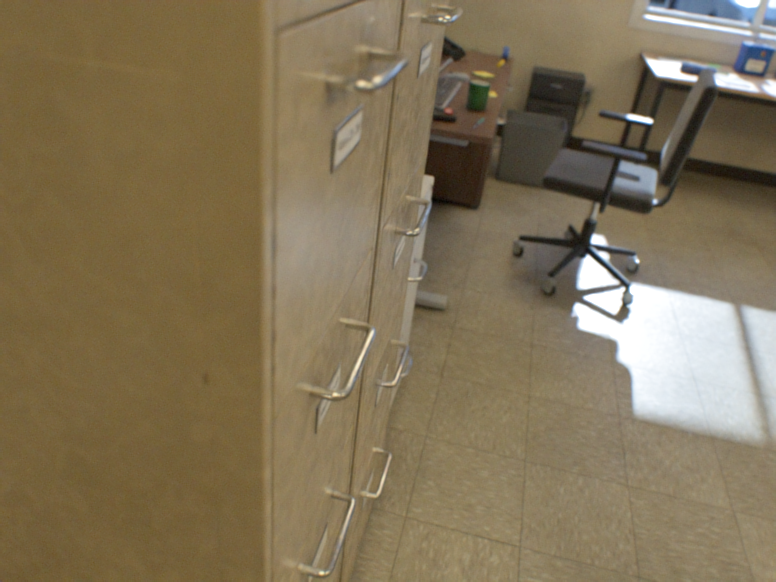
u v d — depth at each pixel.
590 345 2.367
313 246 0.529
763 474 1.872
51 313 0.490
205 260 0.427
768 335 2.568
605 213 3.498
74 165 0.412
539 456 1.844
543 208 3.460
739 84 3.379
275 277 0.448
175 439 0.533
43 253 0.459
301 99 0.420
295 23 0.391
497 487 1.726
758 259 3.202
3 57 0.382
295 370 0.557
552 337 2.385
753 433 2.030
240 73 0.353
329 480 0.865
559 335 2.402
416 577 1.464
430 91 1.030
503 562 1.523
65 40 0.368
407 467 1.754
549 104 3.977
